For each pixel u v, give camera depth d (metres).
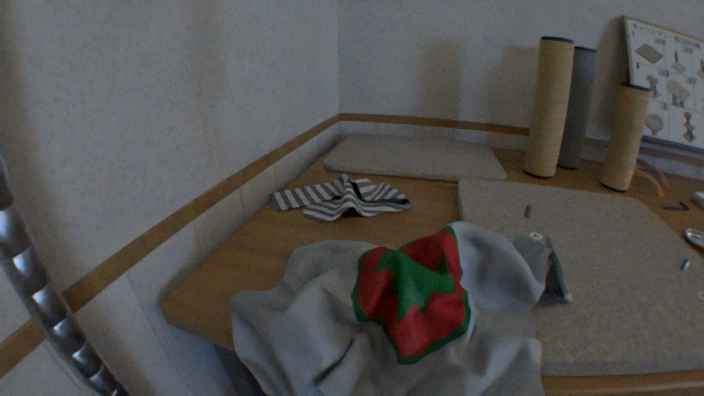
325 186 0.516
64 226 0.183
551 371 0.180
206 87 0.334
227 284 0.297
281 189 0.559
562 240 0.311
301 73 0.582
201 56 0.315
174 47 0.273
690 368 0.142
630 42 0.499
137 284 0.260
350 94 0.816
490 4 0.617
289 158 0.577
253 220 0.420
